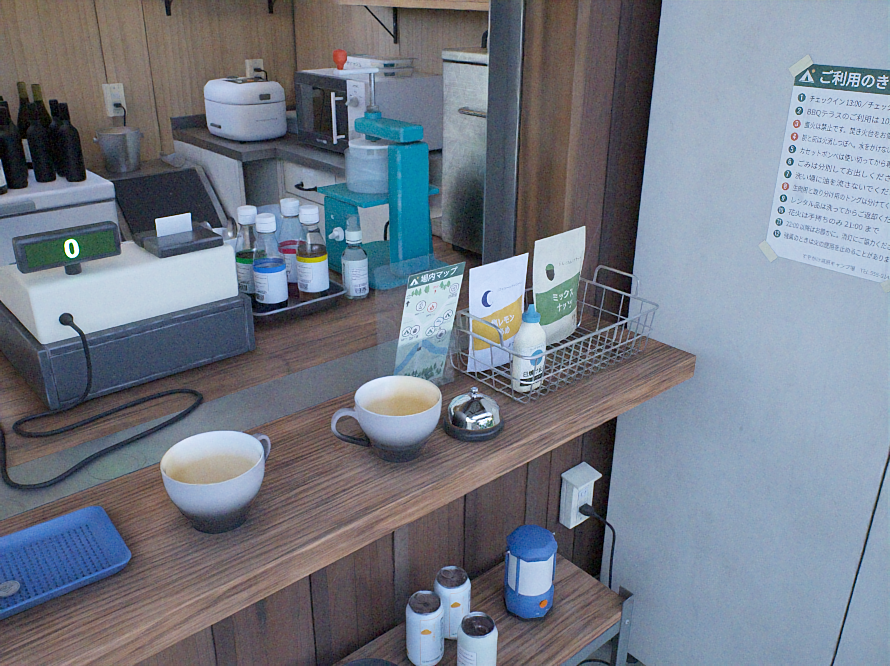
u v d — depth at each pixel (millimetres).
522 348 1169
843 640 1384
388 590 1446
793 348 1312
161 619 782
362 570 1383
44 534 886
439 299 1145
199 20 3270
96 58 3059
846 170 1173
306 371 1273
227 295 1296
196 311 1247
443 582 1381
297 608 1307
